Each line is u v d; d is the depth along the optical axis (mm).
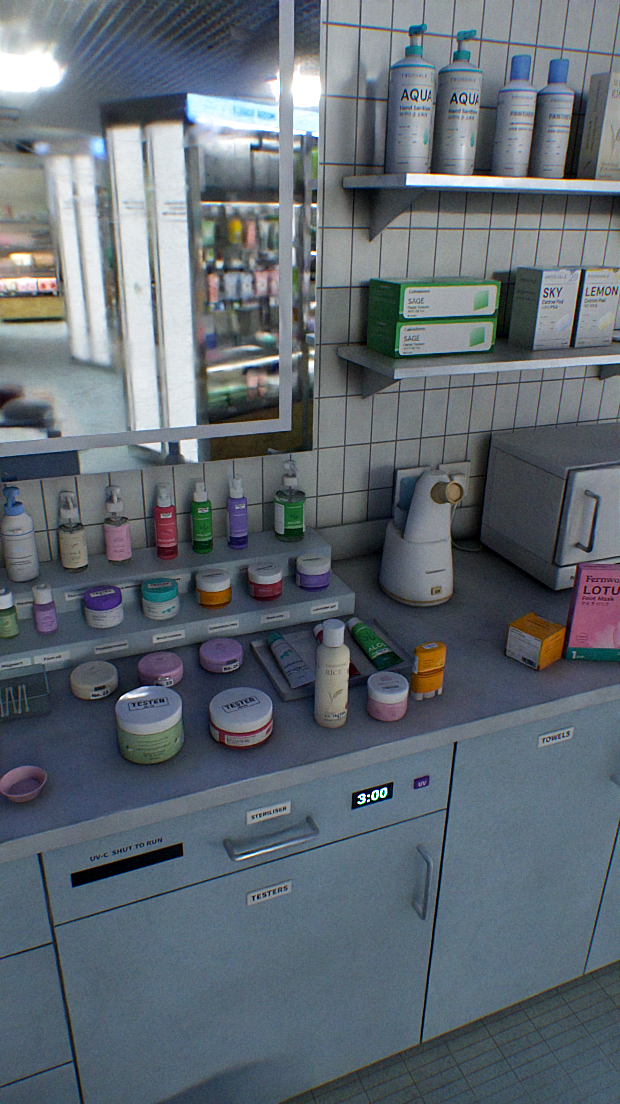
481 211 1514
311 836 1100
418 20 1331
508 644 1324
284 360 1438
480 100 1427
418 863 1276
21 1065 1109
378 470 1656
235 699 1125
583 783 1366
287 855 1155
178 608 1356
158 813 1000
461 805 1260
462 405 1673
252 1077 1330
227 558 1460
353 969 1320
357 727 1145
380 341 1428
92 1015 1124
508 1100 1517
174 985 1166
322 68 1302
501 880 1385
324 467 1602
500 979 1514
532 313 1476
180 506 1513
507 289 1604
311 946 1254
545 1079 1555
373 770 1150
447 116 1281
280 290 1384
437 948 1391
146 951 1116
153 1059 1213
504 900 1413
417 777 1193
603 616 1290
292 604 1402
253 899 1157
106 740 1107
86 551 1386
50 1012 1090
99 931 1066
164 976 1150
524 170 1361
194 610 1374
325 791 1129
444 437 1688
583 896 1512
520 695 1228
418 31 1210
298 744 1106
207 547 1472
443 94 1274
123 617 1333
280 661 1272
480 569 1656
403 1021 1441
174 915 1109
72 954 1064
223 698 1127
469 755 1220
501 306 1614
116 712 1052
